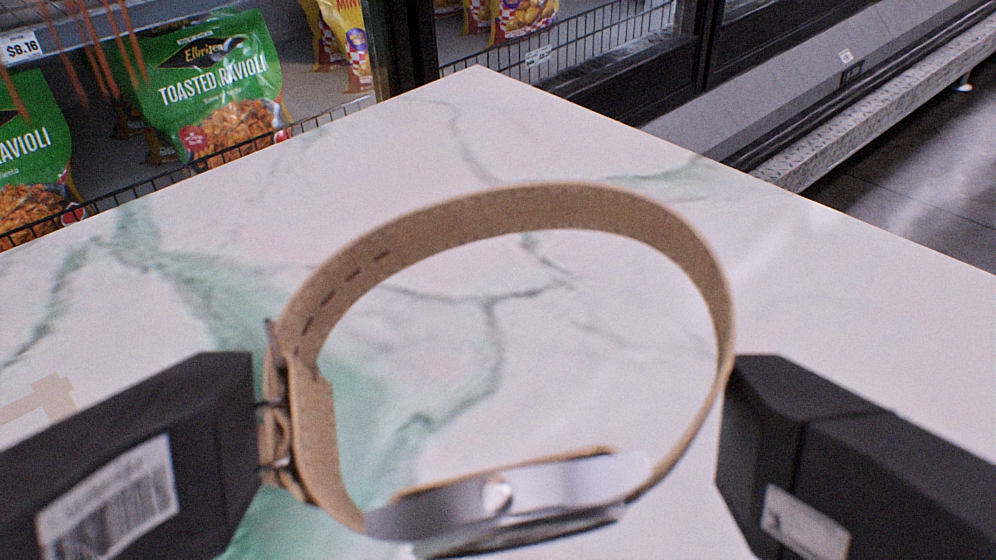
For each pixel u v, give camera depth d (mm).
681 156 609
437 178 598
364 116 694
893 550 88
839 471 96
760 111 1718
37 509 81
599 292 476
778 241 511
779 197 554
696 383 410
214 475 107
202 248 535
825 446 97
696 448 375
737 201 552
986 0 2403
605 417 394
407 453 381
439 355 437
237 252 529
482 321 459
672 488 357
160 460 98
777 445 104
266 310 477
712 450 374
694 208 547
